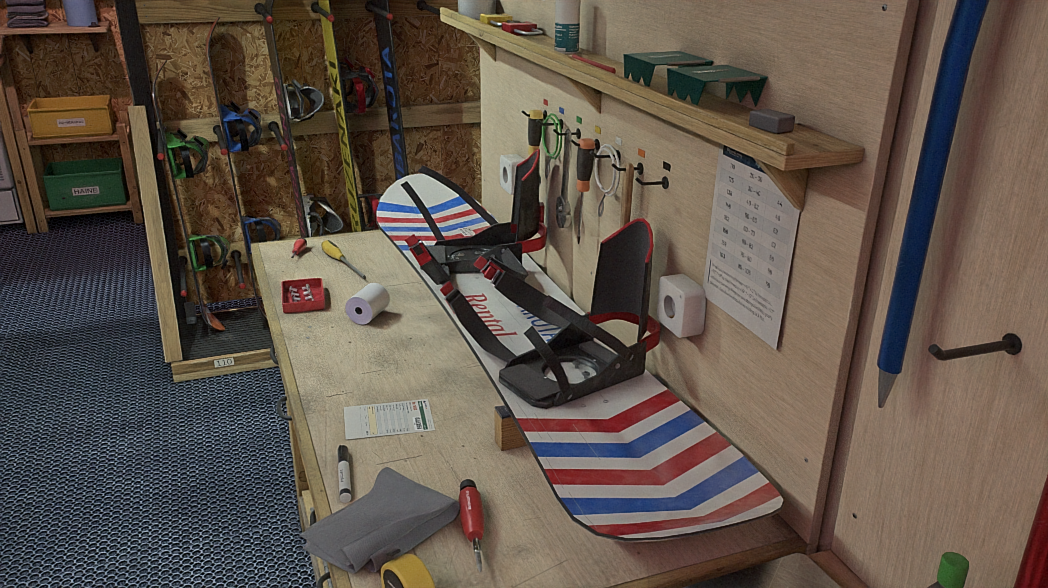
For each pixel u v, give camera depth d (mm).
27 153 4678
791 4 1104
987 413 908
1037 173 817
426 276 1888
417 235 2123
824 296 1119
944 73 845
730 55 1241
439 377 1643
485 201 2426
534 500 1307
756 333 1263
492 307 1746
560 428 1346
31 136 4771
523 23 1853
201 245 3440
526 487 1336
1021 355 860
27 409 3187
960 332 926
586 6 1656
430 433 1469
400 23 3678
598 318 1584
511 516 1273
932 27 943
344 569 1165
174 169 3368
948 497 974
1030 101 814
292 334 1800
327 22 3373
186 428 3093
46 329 3785
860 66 1006
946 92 846
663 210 1483
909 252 914
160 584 2394
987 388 903
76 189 4870
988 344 854
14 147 4646
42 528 2600
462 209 2305
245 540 2551
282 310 1905
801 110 1112
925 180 882
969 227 896
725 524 1052
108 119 4790
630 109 1545
